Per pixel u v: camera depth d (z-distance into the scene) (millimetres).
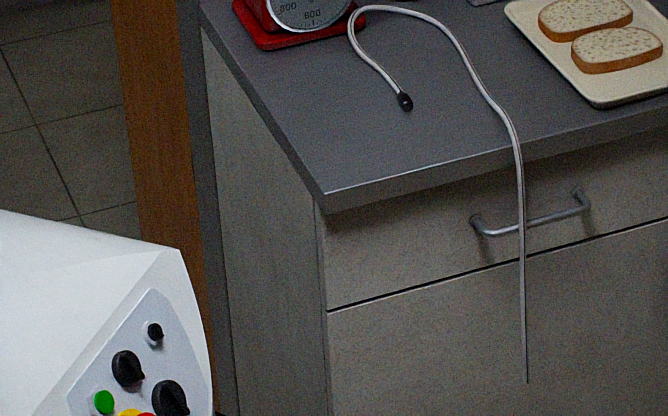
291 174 2227
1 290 1516
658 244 2370
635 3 2389
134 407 1508
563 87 2264
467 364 2363
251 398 2749
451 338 2331
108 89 3965
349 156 2171
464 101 2250
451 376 2365
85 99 3939
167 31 2674
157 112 2882
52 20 4199
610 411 2500
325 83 2295
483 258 2280
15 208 3646
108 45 4104
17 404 1433
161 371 1541
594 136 2210
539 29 2361
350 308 2249
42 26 4181
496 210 2248
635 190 2309
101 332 1503
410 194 2189
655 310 2430
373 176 2138
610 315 2406
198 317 1594
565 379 2438
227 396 2896
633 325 2430
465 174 2172
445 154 2165
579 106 2230
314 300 2270
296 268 2314
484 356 2366
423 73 2302
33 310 1497
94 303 1516
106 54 4075
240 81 2348
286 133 2214
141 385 1520
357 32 2385
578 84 2234
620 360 2456
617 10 2361
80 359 1479
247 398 2776
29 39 4139
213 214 2670
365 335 2279
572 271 2343
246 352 2704
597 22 2339
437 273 2267
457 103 2247
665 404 2530
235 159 2476
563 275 2341
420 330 2306
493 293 2316
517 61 2314
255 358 2658
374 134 2204
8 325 1483
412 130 2207
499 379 2397
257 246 2480
